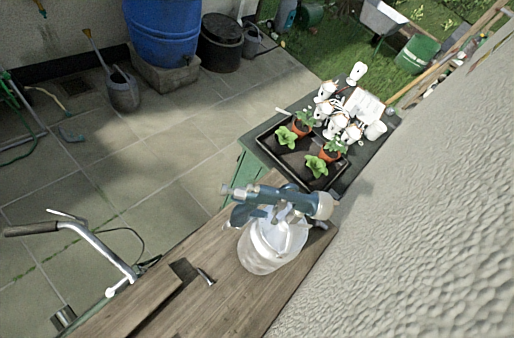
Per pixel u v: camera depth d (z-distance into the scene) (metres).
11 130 1.683
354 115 1.305
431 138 0.556
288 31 3.488
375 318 0.215
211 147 2.099
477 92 0.543
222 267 0.460
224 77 2.630
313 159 0.953
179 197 1.781
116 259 0.627
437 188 0.321
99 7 1.885
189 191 1.829
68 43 1.903
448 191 0.290
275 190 0.280
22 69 1.800
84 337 0.339
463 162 0.319
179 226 1.673
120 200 1.649
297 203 0.292
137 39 1.866
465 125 0.431
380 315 0.213
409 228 0.297
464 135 0.395
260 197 0.284
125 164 1.793
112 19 2.013
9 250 1.340
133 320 0.364
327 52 3.610
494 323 0.131
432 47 3.932
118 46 2.206
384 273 0.262
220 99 2.440
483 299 0.147
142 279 0.413
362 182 0.867
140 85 2.232
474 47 1.189
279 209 0.306
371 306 0.234
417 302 0.189
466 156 0.326
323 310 0.313
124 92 1.873
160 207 1.703
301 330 0.319
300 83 2.993
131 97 1.947
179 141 2.036
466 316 0.147
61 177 1.619
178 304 0.409
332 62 3.445
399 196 0.420
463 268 0.178
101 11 1.914
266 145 1.053
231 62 2.598
